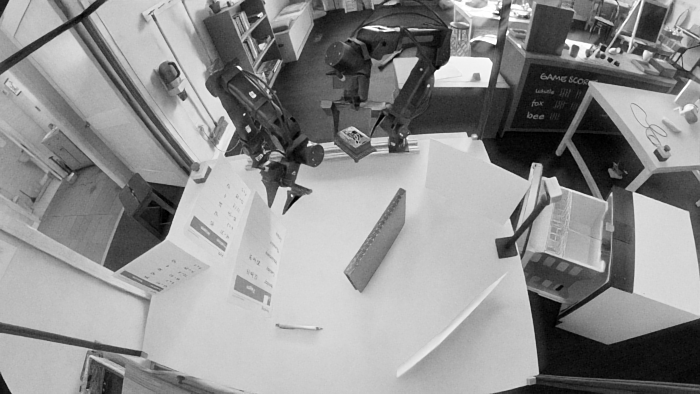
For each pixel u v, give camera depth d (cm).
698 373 57.8
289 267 71.8
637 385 16.3
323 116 231.4
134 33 107.2
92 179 265.3
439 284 63.2
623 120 92.0
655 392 13.7
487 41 191.0
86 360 63.3
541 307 115.8
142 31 113.4
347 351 56.9
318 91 257.4
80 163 276.4
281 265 72.5
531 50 125.8
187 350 59.2
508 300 57.1
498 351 50.4
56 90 119.5
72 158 263.5
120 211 210.8
